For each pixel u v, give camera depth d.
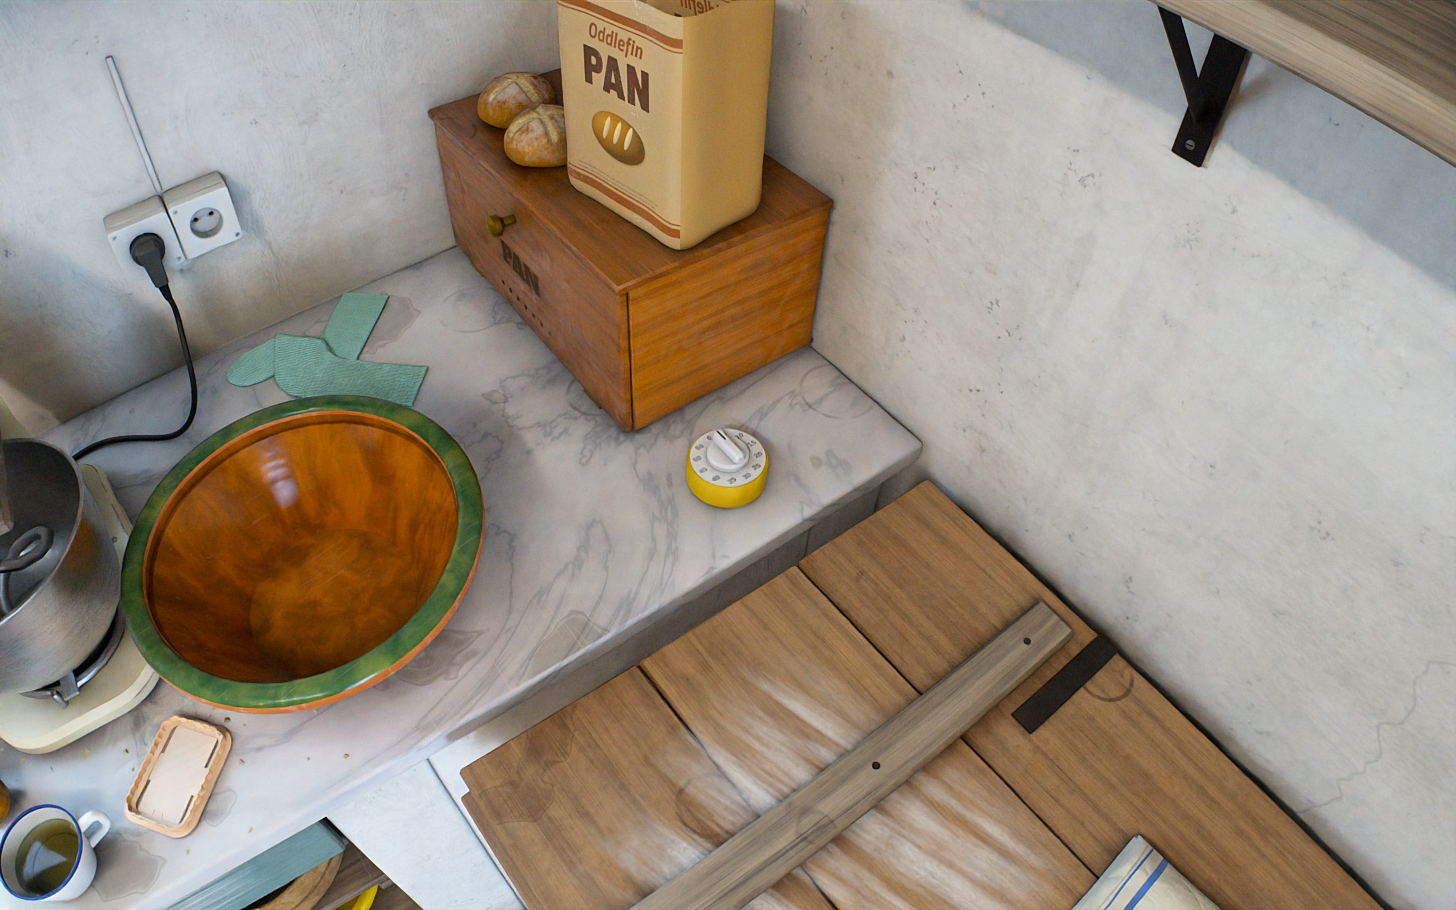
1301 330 0.583
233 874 0.744
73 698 0.711
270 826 0.689
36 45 0.720
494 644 0.823
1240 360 0.638
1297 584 0.671
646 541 0.909
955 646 0.836
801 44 0.883
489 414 1.016
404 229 1.161
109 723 0.734
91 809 0.677
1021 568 0.898
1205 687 0.806
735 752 0.760
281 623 0.806
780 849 0.686
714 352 0.992
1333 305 0.553
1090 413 0.794
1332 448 0.598
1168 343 0.690
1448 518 0.534
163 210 0.883
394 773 0.751
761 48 0.767
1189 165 0.602
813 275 1.015
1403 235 0.489
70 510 0.763
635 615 0.851
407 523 0.860
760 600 0.864
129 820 0.676
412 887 1.035
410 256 1.195
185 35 0.818
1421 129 0.289
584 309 0.922
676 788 0.736
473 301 1.147
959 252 0.842
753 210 0.904
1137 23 0.580
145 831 0.672
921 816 0.724
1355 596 0.625
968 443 0.959
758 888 0.665
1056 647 0.819
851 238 0.967
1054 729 0.779
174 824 0.676
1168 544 0.778
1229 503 0.701
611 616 0.849
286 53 0.905
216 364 1.057
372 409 0.839
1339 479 0.602
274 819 0.693
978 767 0.754
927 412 0.995
